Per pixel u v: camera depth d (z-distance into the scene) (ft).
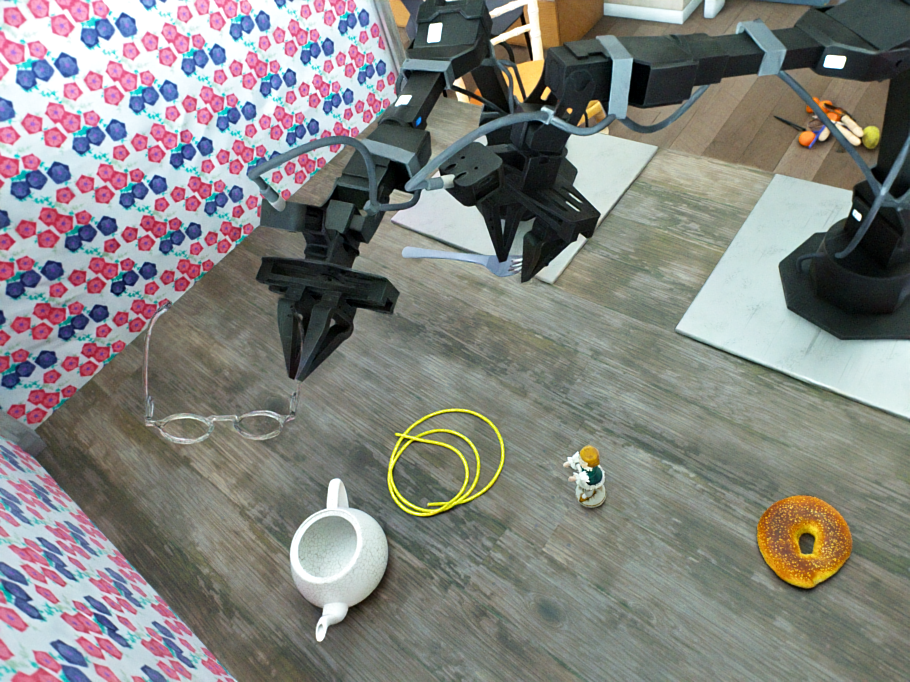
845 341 2.821
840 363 2.764
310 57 4.219
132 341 3.986
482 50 2.644
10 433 3.518
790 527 2.359
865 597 2.246
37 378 3.614
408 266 3.813
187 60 3.589
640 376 2.992
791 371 2.795
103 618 2.092
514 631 2.448
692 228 3.471
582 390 3.020
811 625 2.233
